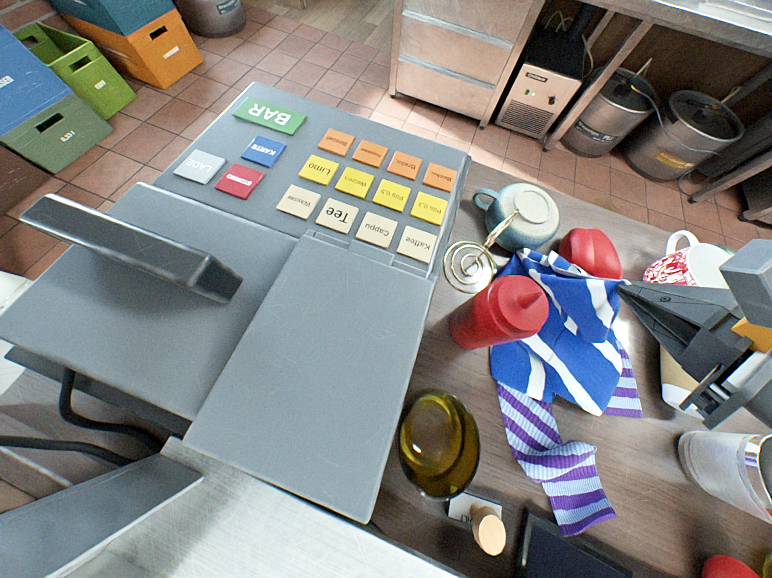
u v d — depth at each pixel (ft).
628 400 1.260
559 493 1.079
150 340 0.790
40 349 0.755
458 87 5.443
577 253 1.397
